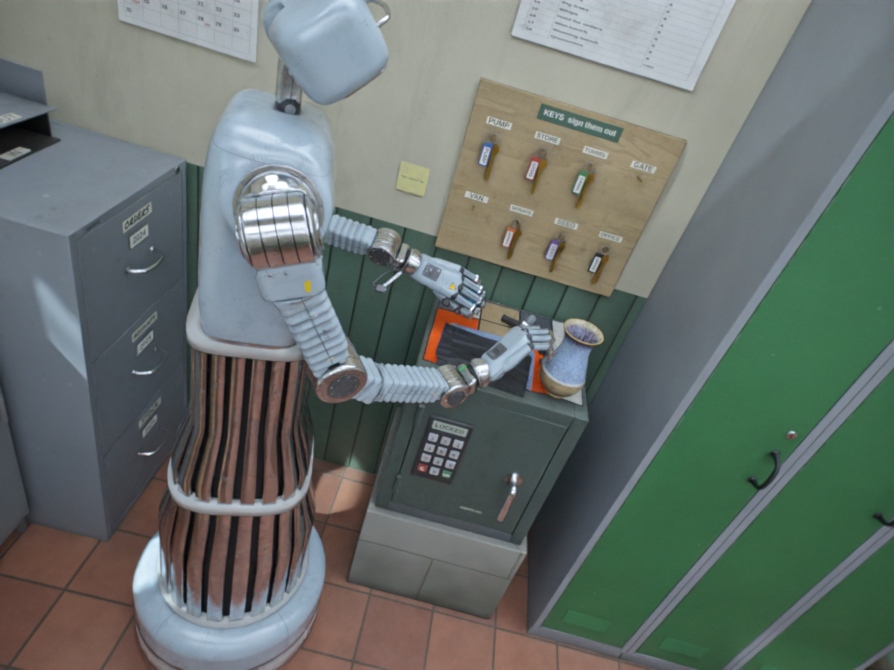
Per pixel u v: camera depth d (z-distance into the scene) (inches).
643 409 56.86
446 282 55.51
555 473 58.44
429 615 71.49
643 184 56.80
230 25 53.87
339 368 38.48
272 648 57.09
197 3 53.20
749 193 48.41
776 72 49.98
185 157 61.82
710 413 49.96
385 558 68.44
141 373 62.81
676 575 62.49
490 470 59.38
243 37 54.30
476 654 69.28
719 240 51.24
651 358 58.44
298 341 35.43
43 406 56.96
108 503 66.15
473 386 48.39
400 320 70.15
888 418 48.07
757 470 52.89
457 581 69.27
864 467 51.21
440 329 59.51
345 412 79.71
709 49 50.37
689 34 49.93
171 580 53.55
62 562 65.83
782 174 44.27
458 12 51.25
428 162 58.95
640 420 56.82
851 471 51.64
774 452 51.29
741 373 47.33
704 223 55.27
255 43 54.46
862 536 55.88
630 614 67.37
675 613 66.21
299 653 64.49
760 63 50.74
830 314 43.53
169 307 66.74
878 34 38.00
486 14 51.08
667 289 59.43
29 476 63.42
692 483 54.76
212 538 50.06
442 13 51.44
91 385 55.21
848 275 41.70
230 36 54.39
